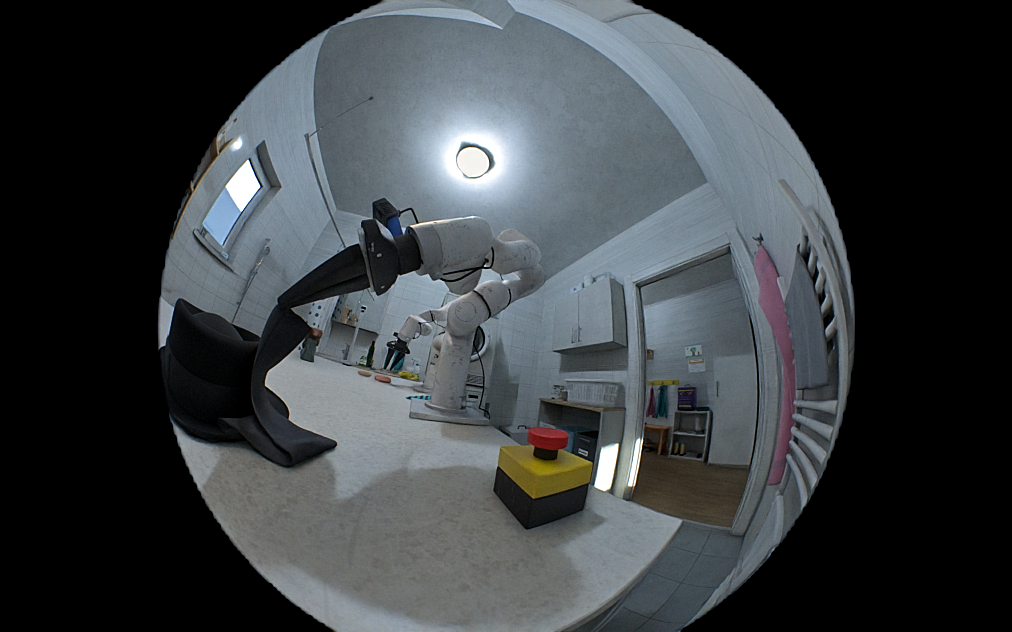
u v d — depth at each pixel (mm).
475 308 487
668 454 2032
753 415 976
